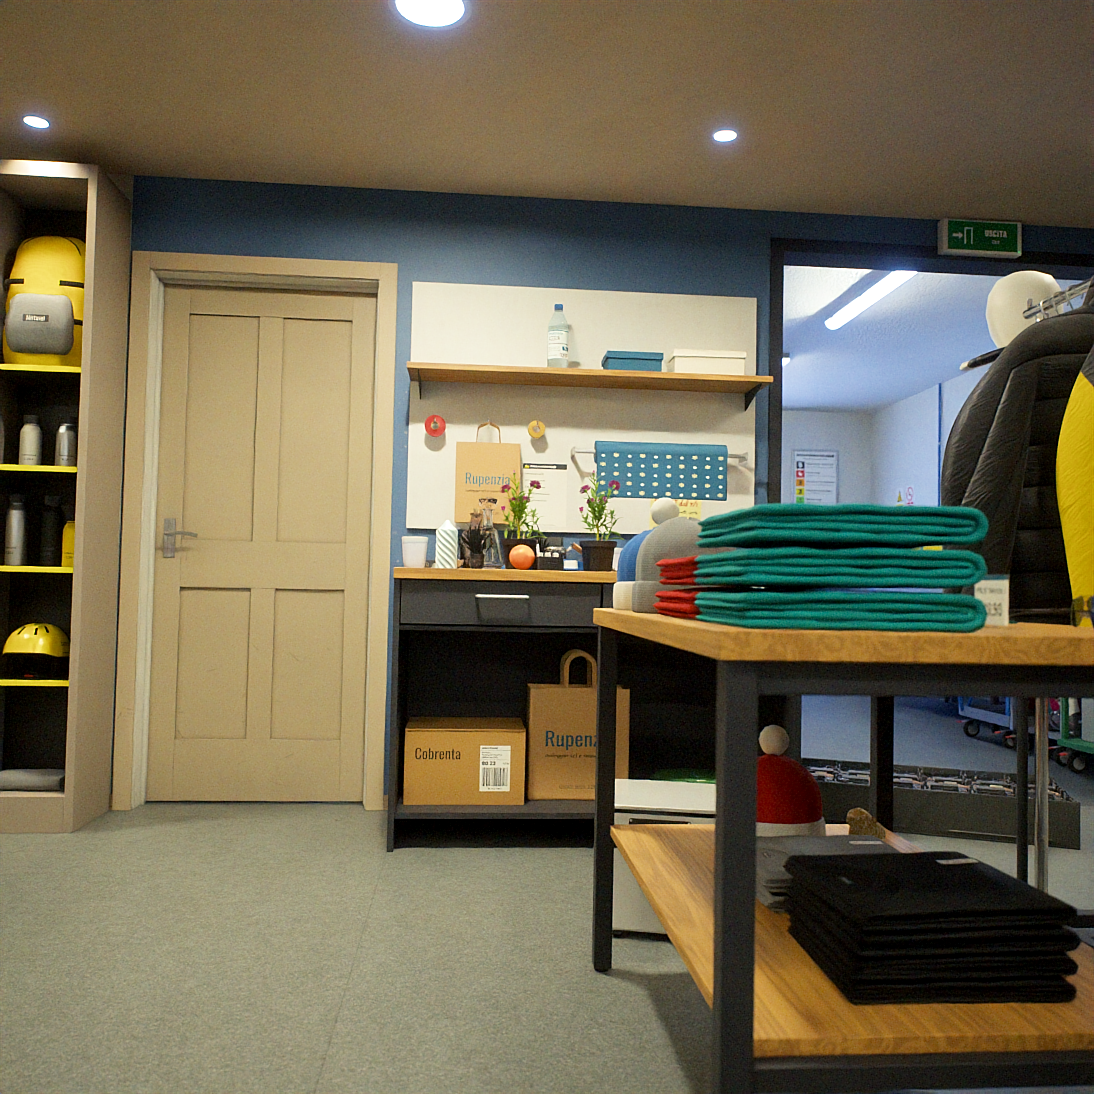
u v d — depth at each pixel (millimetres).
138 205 3610
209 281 3699
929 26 2564
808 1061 1119
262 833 3233
